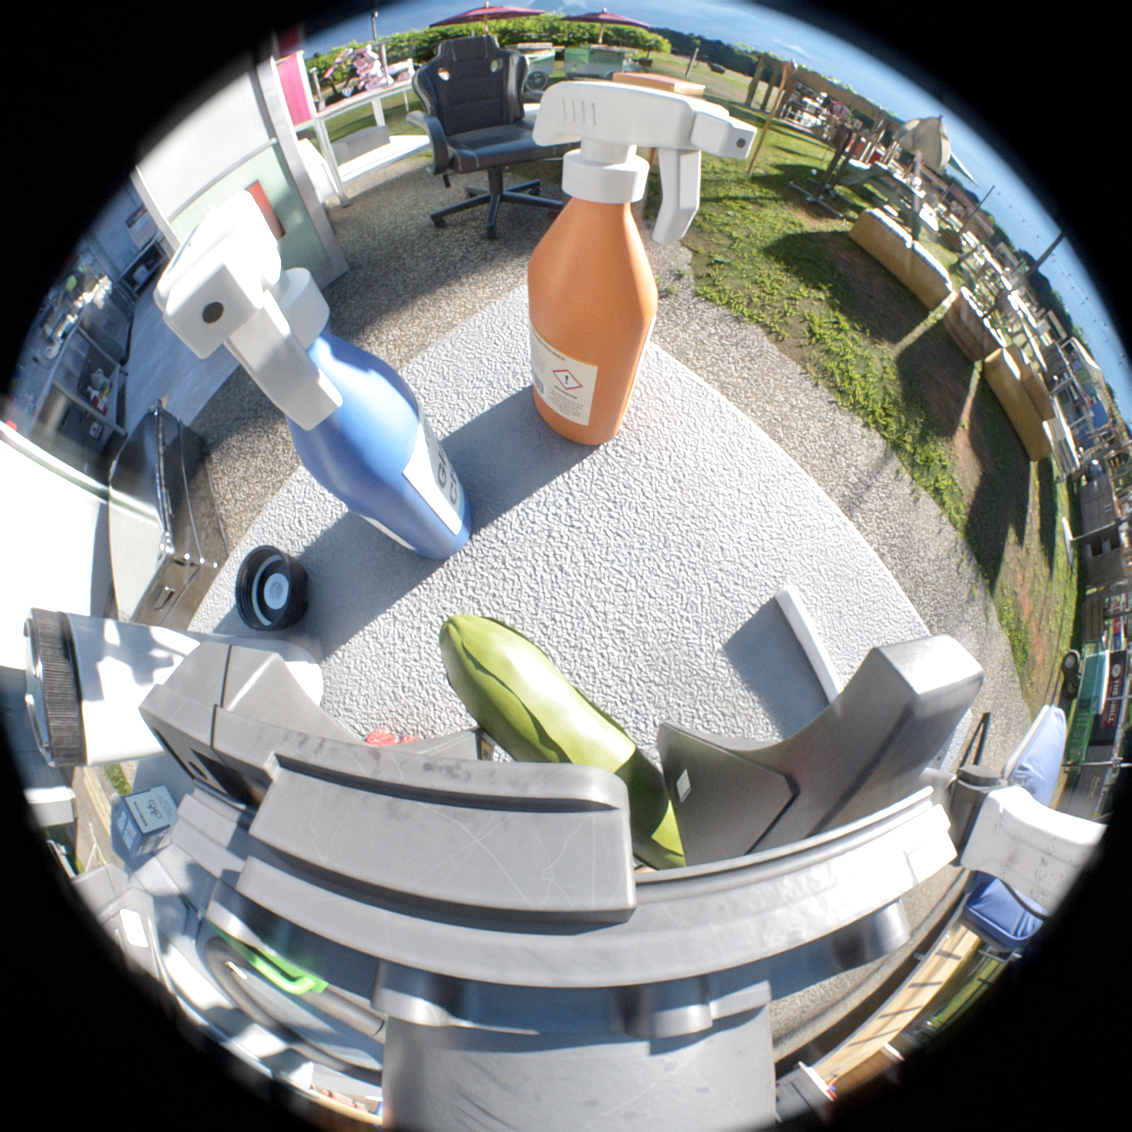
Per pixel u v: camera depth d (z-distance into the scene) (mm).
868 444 1182
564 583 274
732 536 288
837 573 288
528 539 279
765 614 278
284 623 233
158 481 657
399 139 1358
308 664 238
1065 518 1421
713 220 1427
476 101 700
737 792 68
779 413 1168
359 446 125
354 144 1137
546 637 267
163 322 1222
